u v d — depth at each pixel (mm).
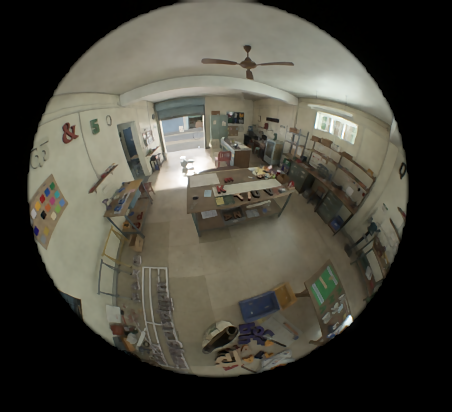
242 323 636
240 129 5659
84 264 399
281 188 1679
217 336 428
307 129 2387
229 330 541
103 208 1232
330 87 619
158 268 1301
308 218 2044
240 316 742
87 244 630
